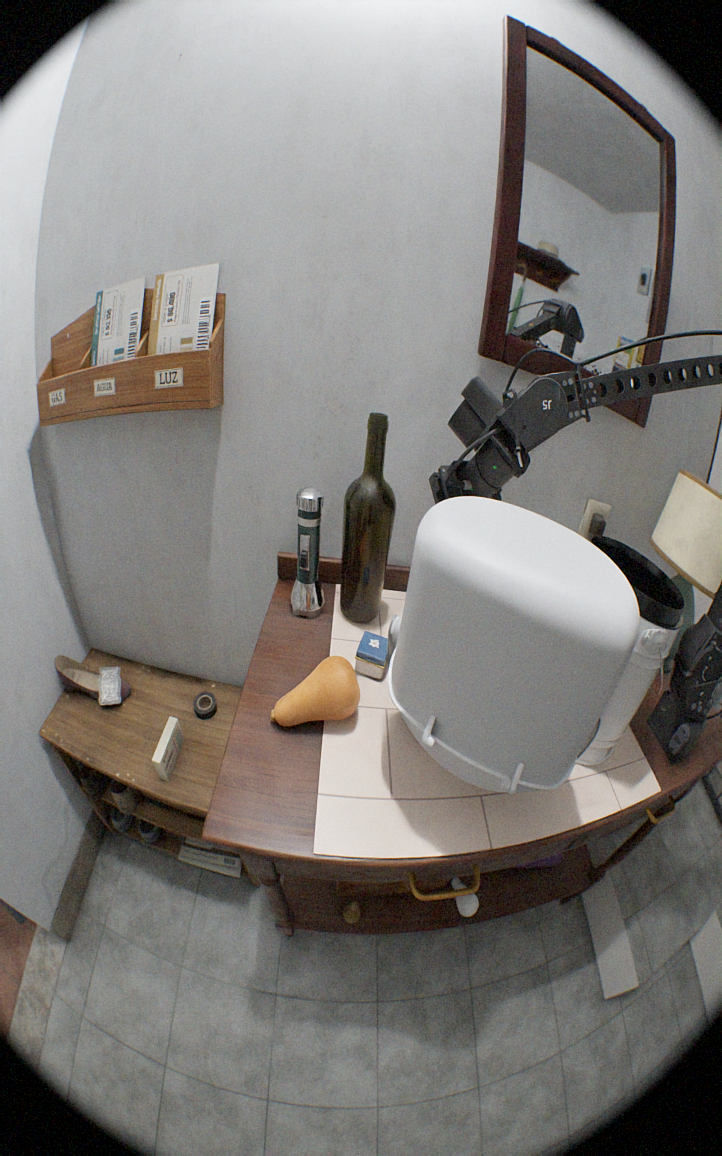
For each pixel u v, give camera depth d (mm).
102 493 606
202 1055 347
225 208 387
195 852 771
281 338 494
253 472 594
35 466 531
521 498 600
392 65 254
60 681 631
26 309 374
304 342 497
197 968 550
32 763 501
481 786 270
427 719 282
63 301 411
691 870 500
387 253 430
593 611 182
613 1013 334
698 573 376
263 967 605
